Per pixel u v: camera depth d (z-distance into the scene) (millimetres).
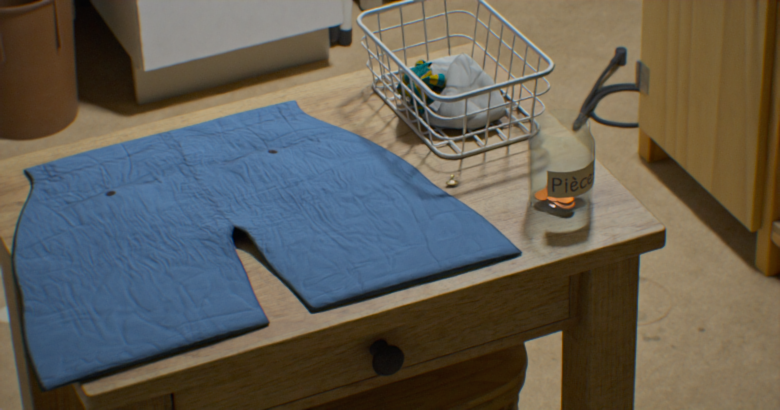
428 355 2239
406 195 2296
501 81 2496
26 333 2115
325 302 2141
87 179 2336
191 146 2382
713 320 3339
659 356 3268
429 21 4148
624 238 2227
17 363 2488
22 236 2254
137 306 2143
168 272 2191
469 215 2264
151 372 2062
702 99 3439
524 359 2373
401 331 2208
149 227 2249
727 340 3297
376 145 2384
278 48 3982
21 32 3699
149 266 2200
